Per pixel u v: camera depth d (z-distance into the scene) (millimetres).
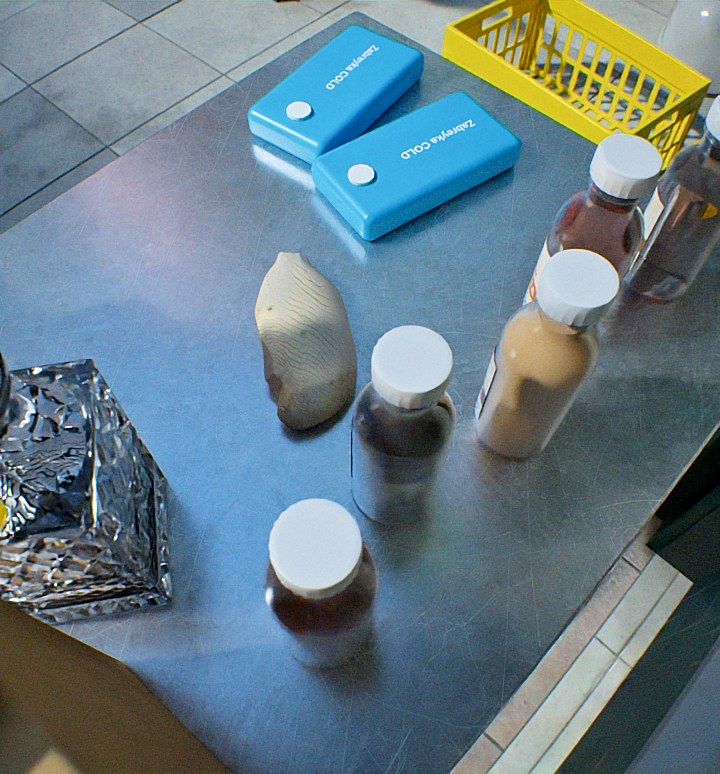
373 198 554
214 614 424
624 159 384
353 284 549
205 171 611
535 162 616
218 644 415
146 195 597
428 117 601
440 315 534
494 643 415
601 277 343
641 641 1157
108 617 423
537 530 450
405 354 321
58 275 554
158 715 344
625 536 447
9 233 577
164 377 507
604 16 1608
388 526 451
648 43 1558
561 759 1068
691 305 538
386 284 549
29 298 543
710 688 739
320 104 610
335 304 517
